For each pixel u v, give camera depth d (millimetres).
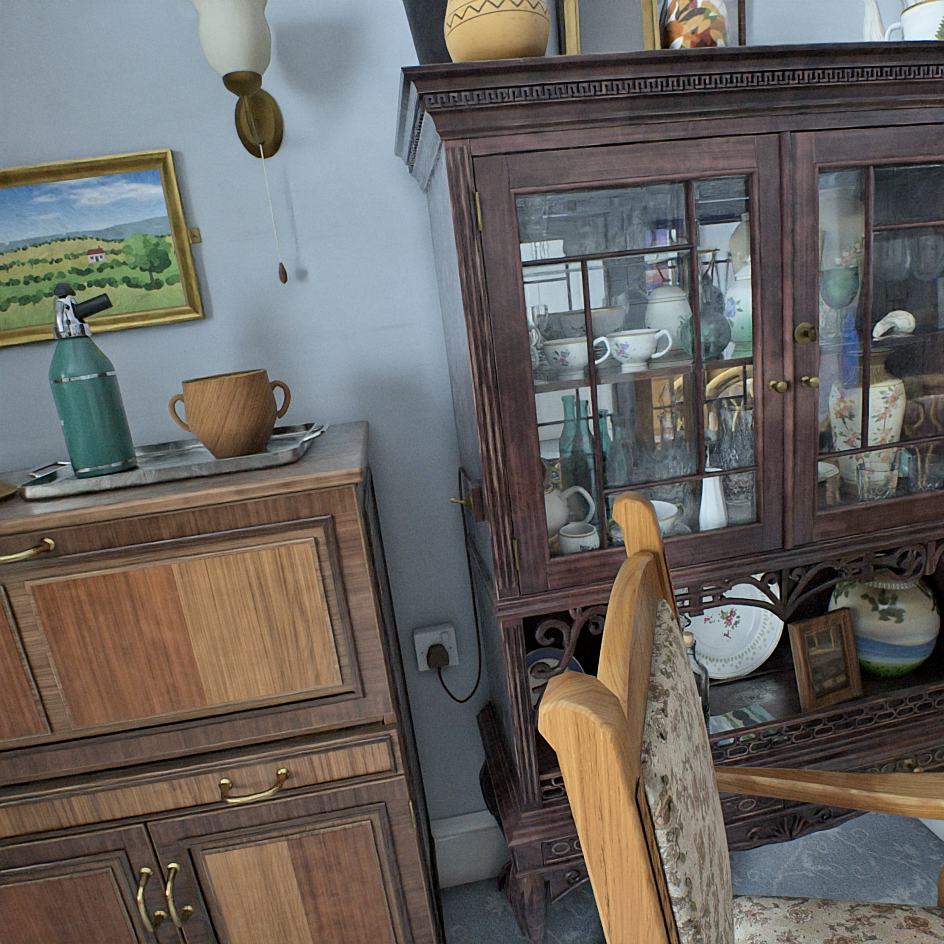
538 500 958
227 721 878
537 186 854
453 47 813
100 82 1062
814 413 992
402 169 1166
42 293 1120
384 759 932
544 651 1303
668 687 613
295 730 902
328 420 1250
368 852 960
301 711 895
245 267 1165
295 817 933
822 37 1218
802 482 1017
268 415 975
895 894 1342
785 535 1029
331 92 1119
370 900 981
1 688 821
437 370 1259
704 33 878
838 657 1260
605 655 548
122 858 902
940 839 1458
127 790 884
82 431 931
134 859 911
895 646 1244
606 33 908
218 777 900
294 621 858
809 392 983
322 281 1190
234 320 1183
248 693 873
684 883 535
